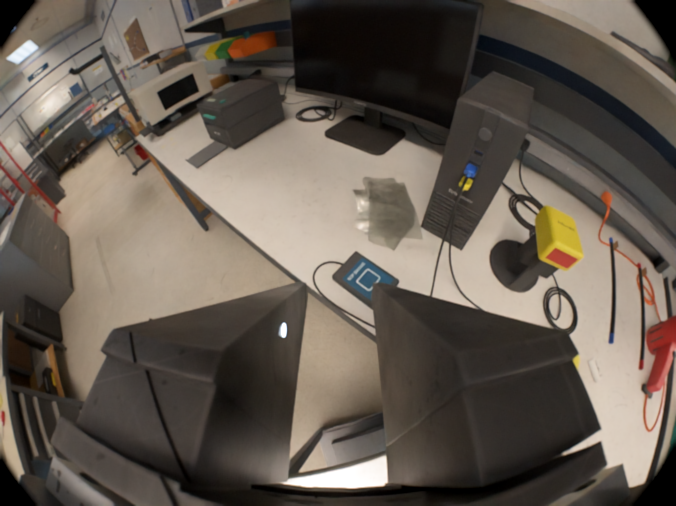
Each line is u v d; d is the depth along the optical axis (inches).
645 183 11.85
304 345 48.20
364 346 47.35
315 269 17.34
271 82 25.86
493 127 9.49
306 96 35.94
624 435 6.46
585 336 12.19
